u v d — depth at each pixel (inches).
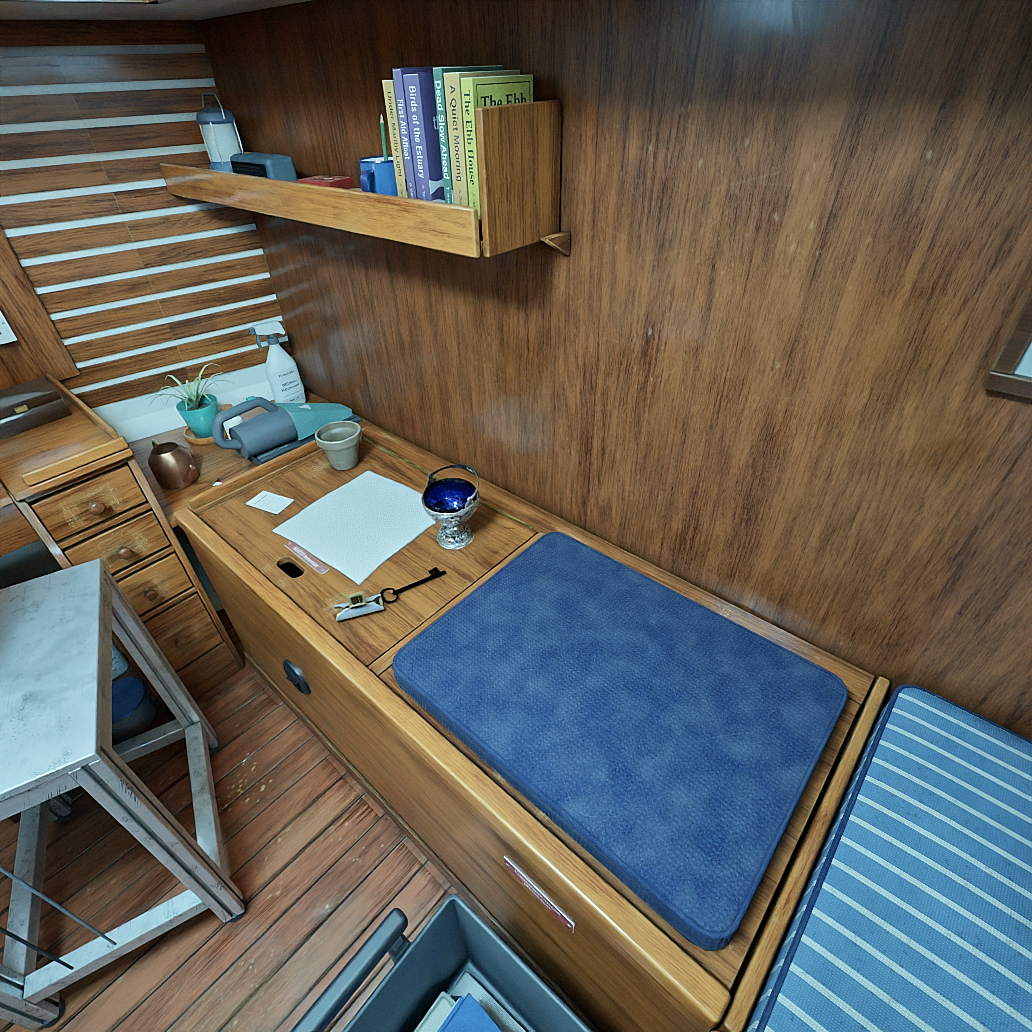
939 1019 22.13
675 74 27.84
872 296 26.80
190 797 53.43
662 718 32.25
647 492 42.29
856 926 24.78
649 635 37.04
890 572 32.71
